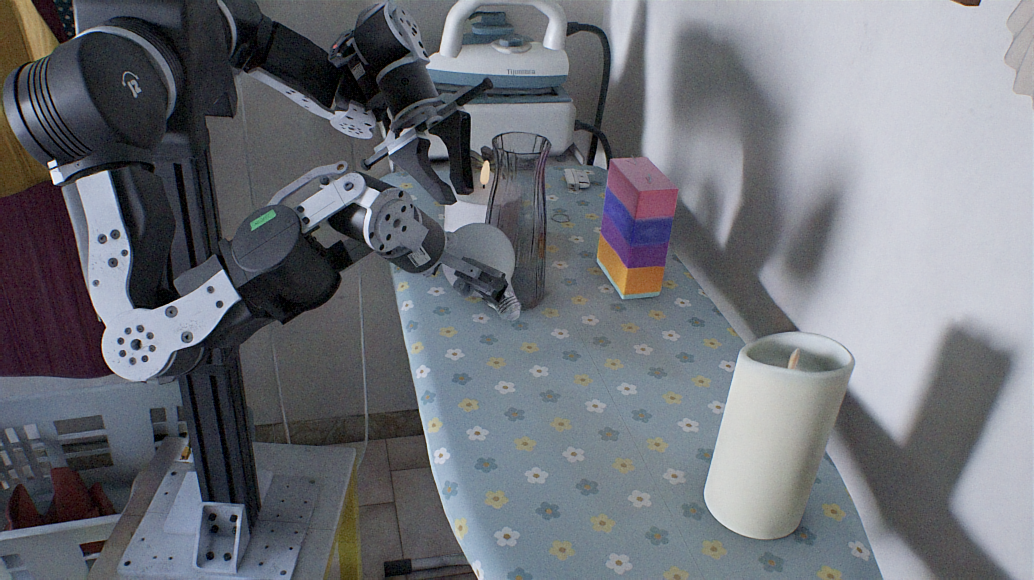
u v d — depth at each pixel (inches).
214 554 46.38
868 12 34.79
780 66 41.52
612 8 63.27
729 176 47.41
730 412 27.85
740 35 45.09
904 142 33.25
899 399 34.66
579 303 41.15
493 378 35.73
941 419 32.36
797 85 40.20
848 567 28.22
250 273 26.93
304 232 27.14
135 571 45.46
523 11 63.75
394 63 35.29
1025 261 27.97
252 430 67.90
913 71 32.47
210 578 45.61
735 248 47.34
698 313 41.05
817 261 39.65
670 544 28.58
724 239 48.54
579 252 45.49
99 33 28.12
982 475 30.52
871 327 36.09
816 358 28.06
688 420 34.15
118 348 27.14
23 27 47.12
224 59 35.88
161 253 29.27
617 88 63.47
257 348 74.65
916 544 34.29
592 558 27.88
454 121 34.87
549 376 36.07
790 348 28.44
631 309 40.96
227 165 65.07
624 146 62.93
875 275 35.58
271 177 66.39
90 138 27.65
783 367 27.94
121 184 27.77
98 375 62.60
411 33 35.81
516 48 53.93
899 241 33.96
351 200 27.05
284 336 74.61
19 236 56.45
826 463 32.59
